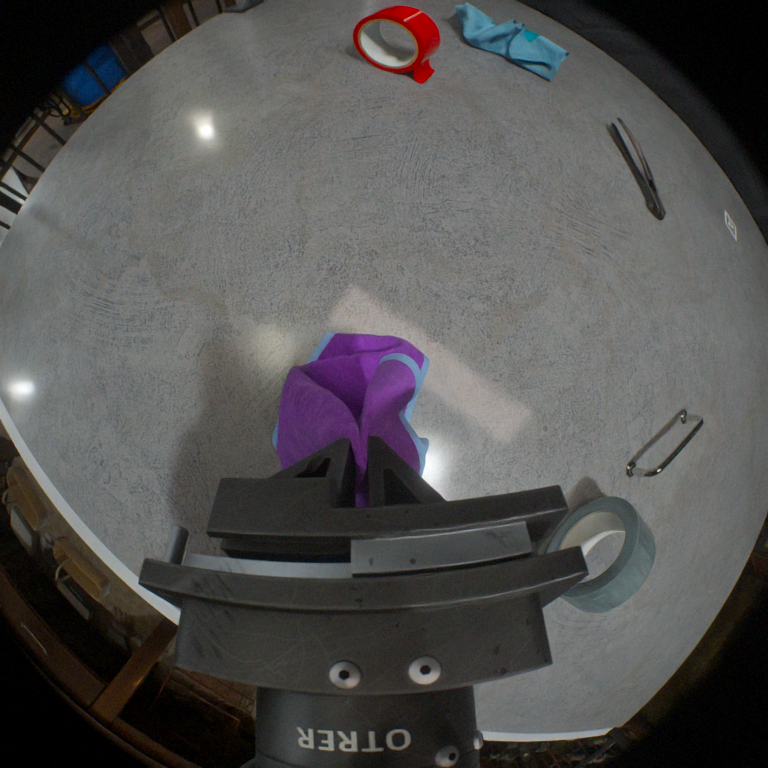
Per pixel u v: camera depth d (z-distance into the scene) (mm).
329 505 74
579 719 309
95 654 732
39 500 831
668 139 330
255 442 286
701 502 319
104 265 276
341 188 292
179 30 415
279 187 289
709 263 326
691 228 324
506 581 56
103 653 776
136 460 278
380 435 139
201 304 284
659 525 312
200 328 284
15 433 266
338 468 99
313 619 56
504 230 301
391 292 294
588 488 304
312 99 291
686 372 316
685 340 317
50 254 269
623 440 308
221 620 55
